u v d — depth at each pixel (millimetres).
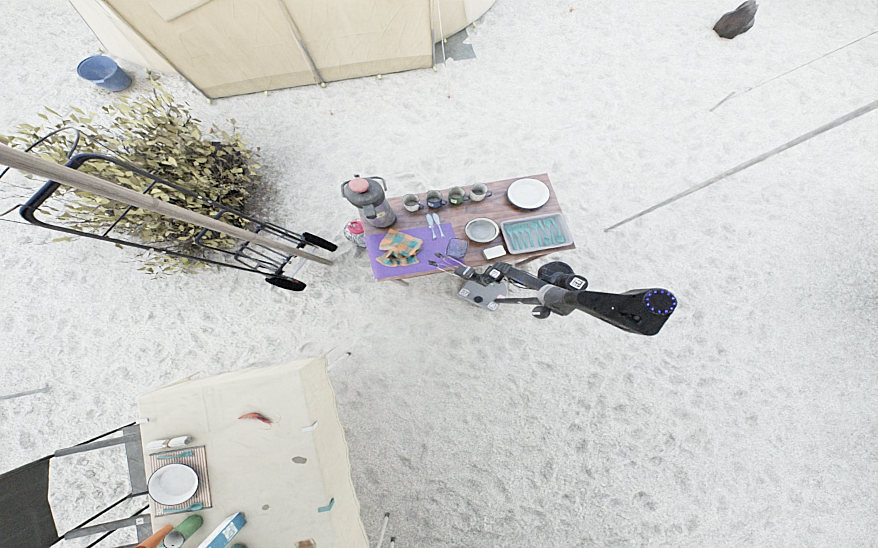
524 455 1694
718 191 1975
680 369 1779
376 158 2003
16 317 1810
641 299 442
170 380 1753
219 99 2072
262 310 1826
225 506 1001
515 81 2110
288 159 1998
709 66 2139
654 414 1735
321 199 1951
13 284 1845
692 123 2060
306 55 1857
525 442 1706
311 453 1030
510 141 2029
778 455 1701
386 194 1959
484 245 1163
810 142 2041
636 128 2052
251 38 1707
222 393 1063
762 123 2063
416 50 1961
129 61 2103
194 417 1049
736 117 2070
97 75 2055
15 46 2136
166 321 1811
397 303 1837
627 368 1779
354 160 1999
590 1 2230
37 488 1042
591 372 1774
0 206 1930
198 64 1802
